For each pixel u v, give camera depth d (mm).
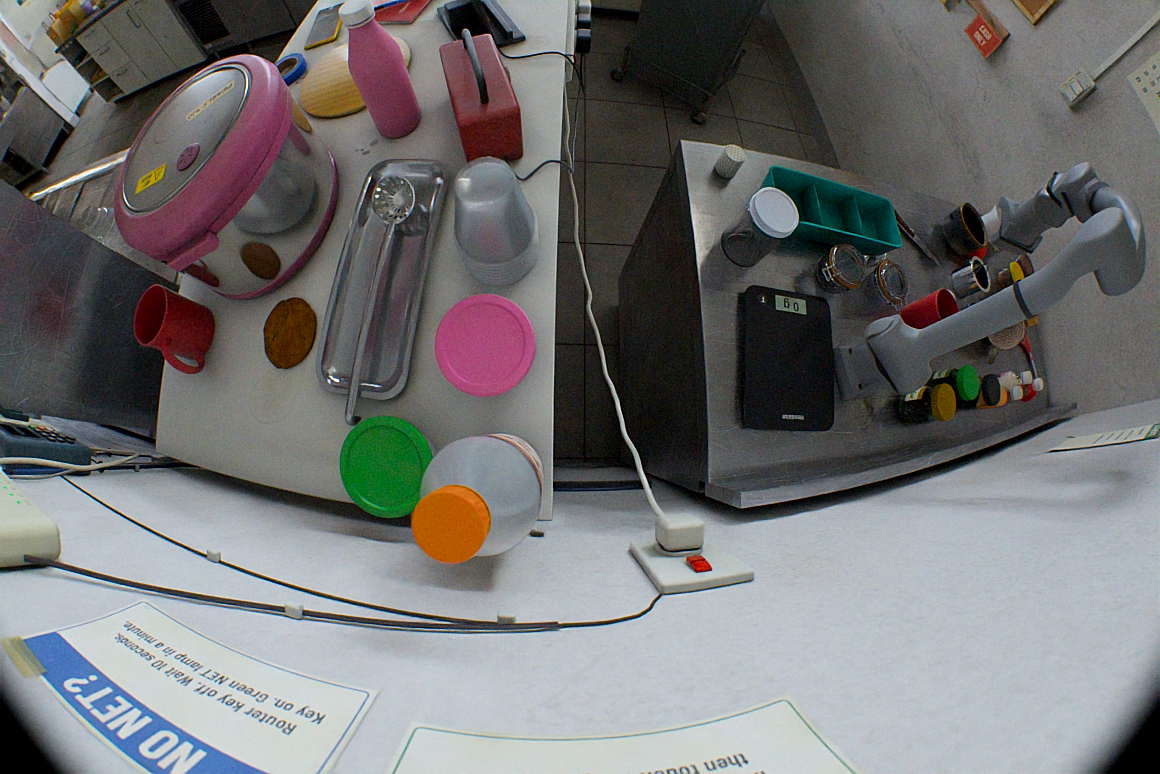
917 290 638
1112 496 111
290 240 391
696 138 1747
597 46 1894
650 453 833
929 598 137
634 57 1626
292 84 534
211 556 165
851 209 628
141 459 335
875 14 1199
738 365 560
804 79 1876
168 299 318
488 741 86
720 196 642
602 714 107
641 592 237
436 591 222
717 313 580
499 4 604
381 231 462
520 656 152
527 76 560
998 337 614
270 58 1766
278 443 378
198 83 282
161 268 567
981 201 884
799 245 631
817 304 582
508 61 568
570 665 145
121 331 391
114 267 370
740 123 1814
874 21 1220
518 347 376
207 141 259
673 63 1535
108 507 154
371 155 497
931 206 717
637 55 1605
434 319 440
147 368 453
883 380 497
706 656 145
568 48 622
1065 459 258
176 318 329
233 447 367
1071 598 62
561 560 312
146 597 91
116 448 331
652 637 171
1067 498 161
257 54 1780
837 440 538
